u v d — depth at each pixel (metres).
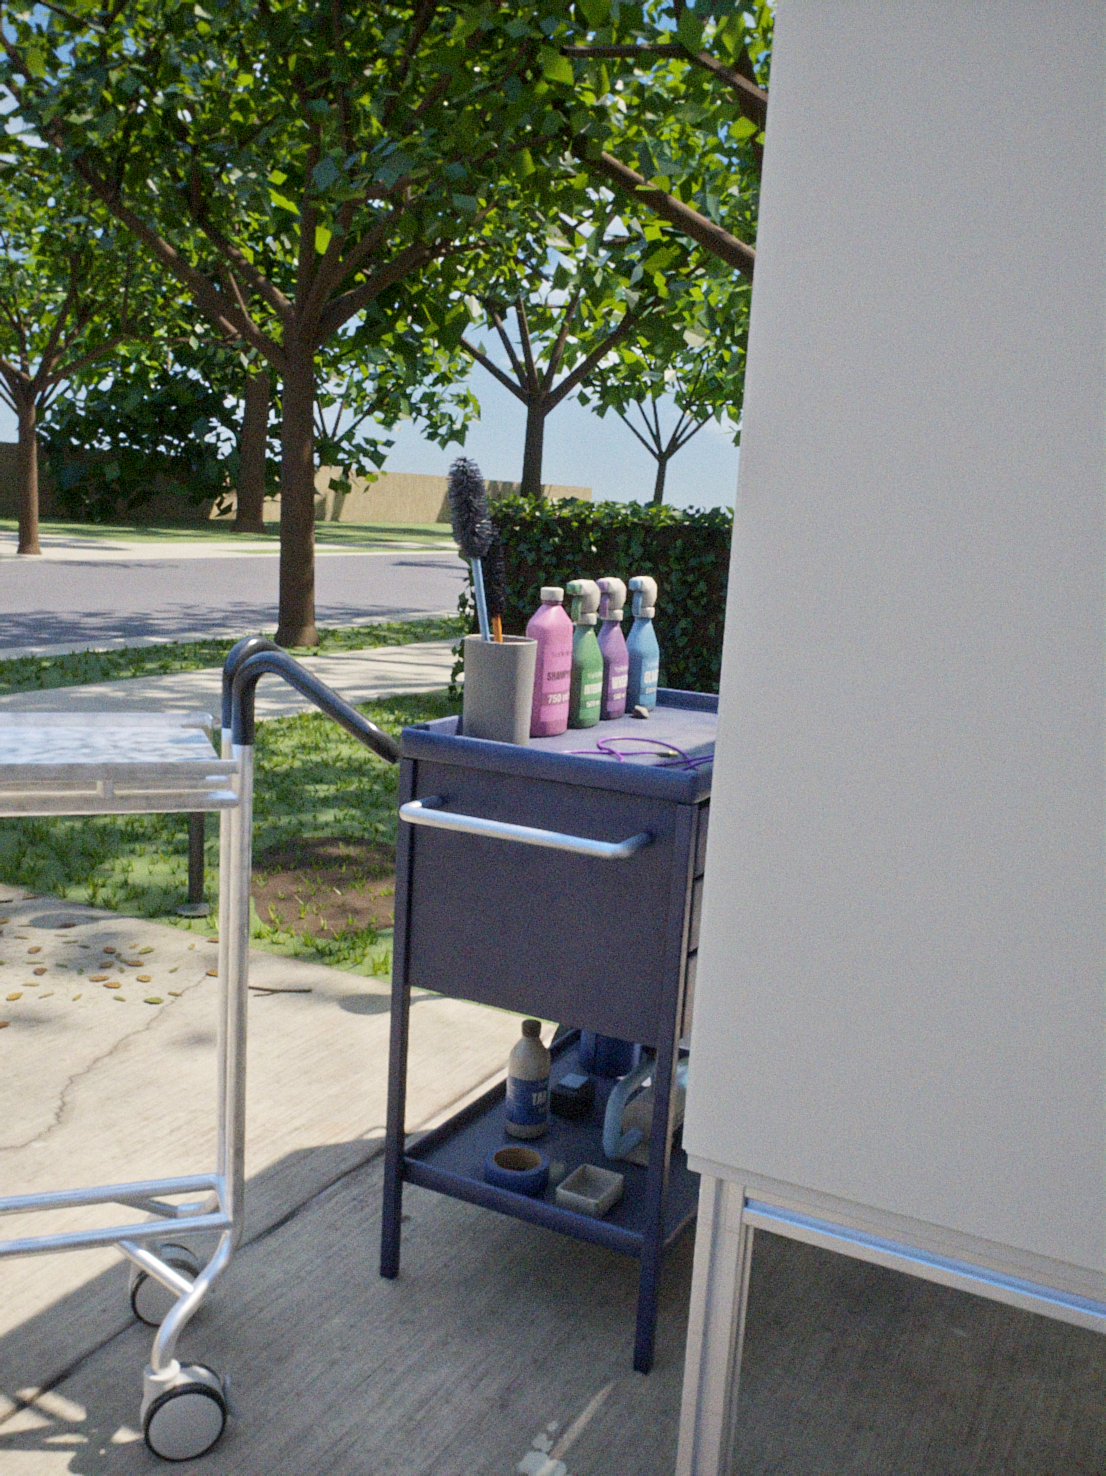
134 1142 2.564
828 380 1.016
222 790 1.822
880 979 1.061
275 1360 1.954
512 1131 2.308
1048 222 0.933
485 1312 2.099
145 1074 2.856
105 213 12.099
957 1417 1.921
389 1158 2.135
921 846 1.032
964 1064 1.039
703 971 1.130
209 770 1.593
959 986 1.033
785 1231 1.145
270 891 4.182
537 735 2.182
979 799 1.007
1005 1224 1.042
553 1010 1.970
